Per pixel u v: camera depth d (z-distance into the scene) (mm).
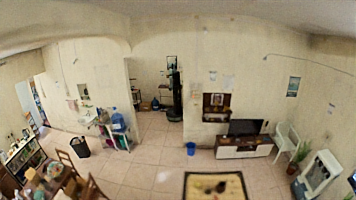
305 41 1697
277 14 1261
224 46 2028
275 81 2157
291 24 1525
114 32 1559
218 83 2319
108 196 1835
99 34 1289
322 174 1081
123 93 2598
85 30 1023
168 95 4374
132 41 2132
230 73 2215
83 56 2311
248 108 2465
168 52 2172
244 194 1294
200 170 2447
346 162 784
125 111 2786
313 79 1765
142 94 4846
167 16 1904
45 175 1235
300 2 662
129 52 2214
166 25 1973
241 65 2128
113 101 2708
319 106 1617
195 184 1526
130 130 2967
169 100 4449
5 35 256
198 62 2197
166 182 2214
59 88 2735
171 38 2063
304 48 1762
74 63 2281
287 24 1613
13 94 1553
